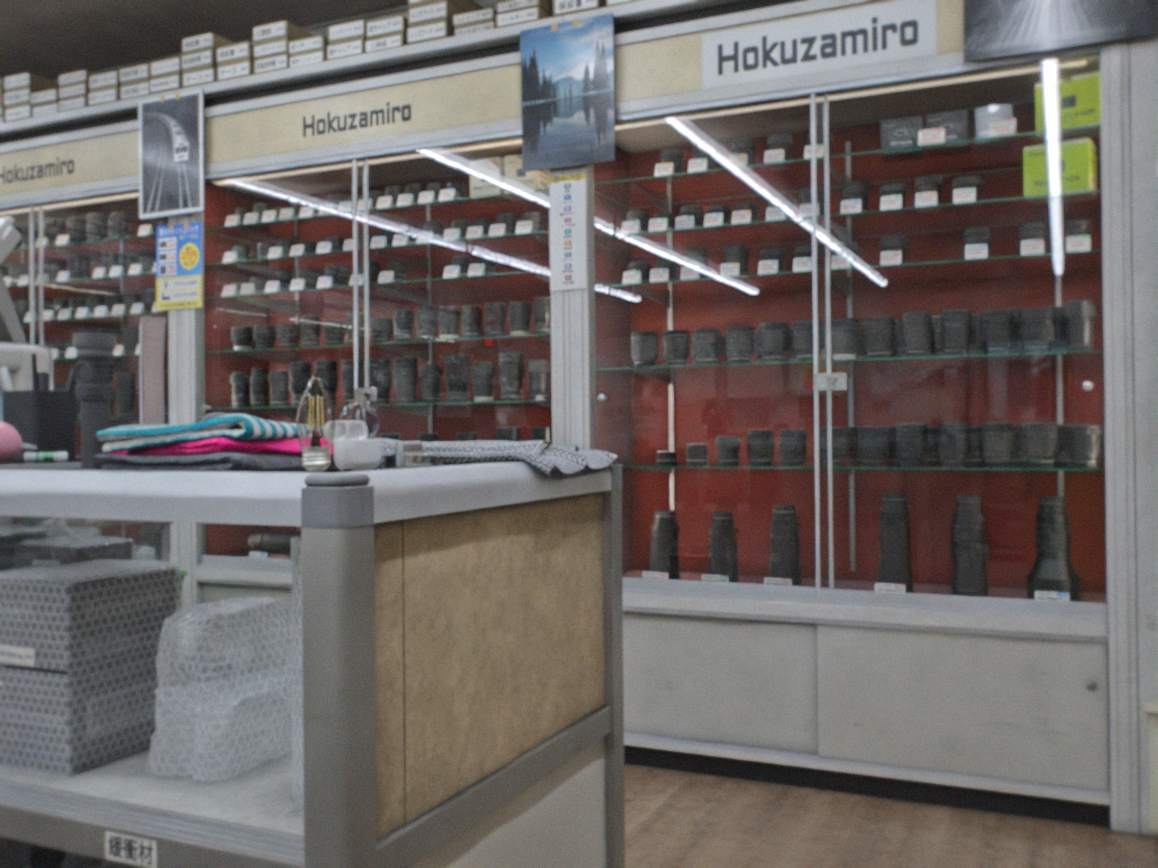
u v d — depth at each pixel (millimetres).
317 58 3482
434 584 1001
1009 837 2457
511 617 1140
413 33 3310
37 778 1094
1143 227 2467
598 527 1355
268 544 3729
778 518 2956
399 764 947
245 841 919
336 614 860
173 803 1016
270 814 984
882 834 2483
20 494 1017
